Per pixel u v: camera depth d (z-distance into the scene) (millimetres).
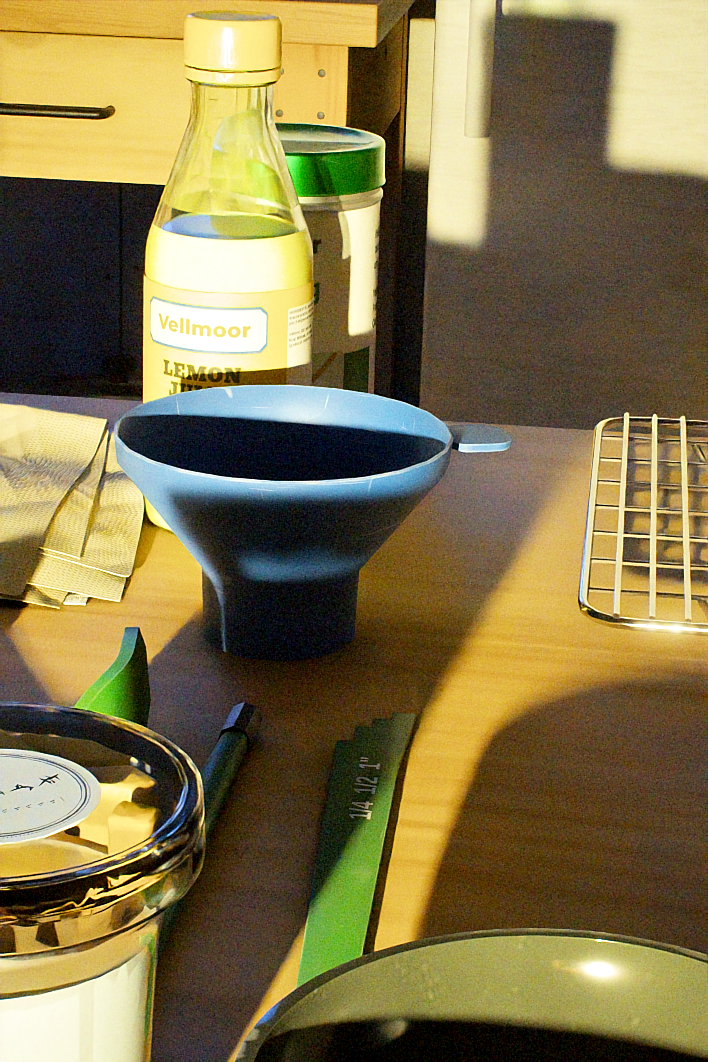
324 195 997
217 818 710
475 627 874
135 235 2996
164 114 2326
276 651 836
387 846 704
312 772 751
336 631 844
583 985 568
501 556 947
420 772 754
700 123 2092
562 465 1064
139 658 749
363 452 881
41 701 797
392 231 2892
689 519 998
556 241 2140
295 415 893
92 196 2986
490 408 2197
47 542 907
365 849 695
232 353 923
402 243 2958
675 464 1021
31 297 3038
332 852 693
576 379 2179
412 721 784
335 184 999
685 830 721
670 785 750
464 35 2092
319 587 831
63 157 2351
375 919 662
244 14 920
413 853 701
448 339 2181
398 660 841
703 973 558
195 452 878
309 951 638
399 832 713
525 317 2166
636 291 2146
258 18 910
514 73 2097
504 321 2169
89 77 2323
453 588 911
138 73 2316
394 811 727
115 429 833
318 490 785
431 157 2135
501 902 674
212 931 653
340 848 696
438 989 564
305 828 714
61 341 3052
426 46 2878
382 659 842
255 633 835
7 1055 481
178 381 931
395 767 750
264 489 784
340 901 665
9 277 3033
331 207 1001
